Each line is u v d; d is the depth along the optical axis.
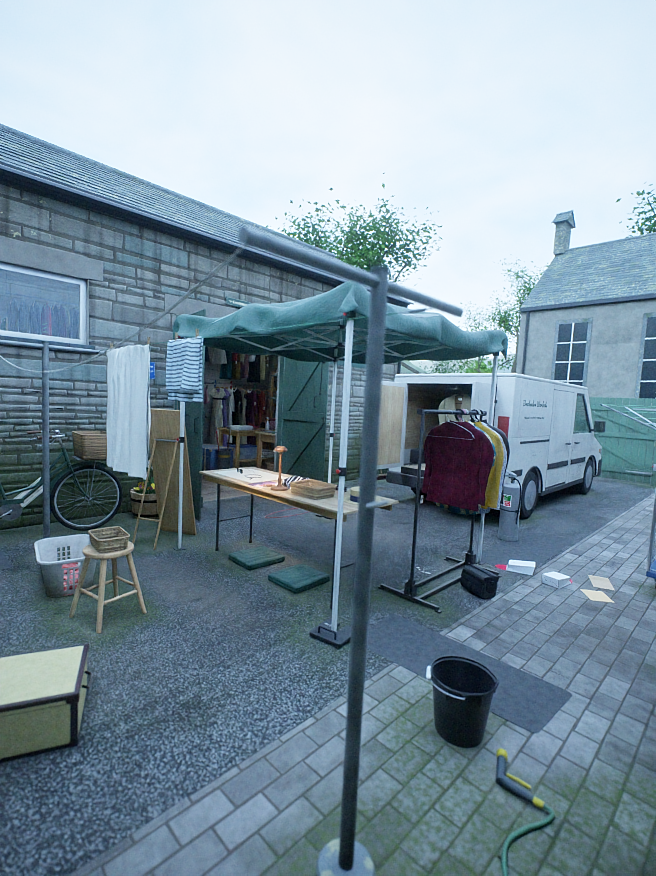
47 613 2.819
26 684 1.801
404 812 1.566
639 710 2.168
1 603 2.919
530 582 3.716
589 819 1.573
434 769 1.758
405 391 6.130
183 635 2.639
